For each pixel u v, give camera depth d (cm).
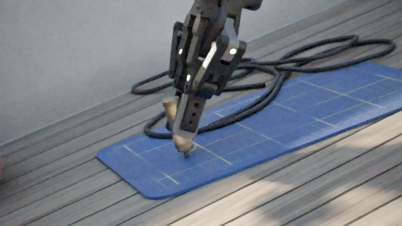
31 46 137.3
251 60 137.1
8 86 136.1
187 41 106.4
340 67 122.4
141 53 145.2
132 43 144.4
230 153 104.5
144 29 145.2
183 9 148.0
